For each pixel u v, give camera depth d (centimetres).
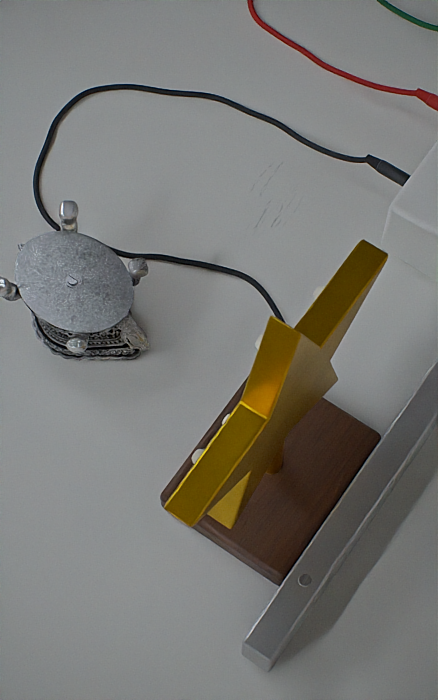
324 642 80.4
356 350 87.7
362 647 80.3
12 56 96.6
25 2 98.4
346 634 80.6
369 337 88.0
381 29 97.3
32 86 95.6
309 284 89.5
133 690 79.4
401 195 85.4
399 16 97.7
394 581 81.8
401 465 81.0
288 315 88.6
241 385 84.6
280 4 98.2
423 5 98.1
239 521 81.1
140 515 83.5
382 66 96.1
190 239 90.8
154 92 95.1
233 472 67.5
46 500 83.9
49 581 82.0
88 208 91.8
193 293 89.3
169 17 97.8
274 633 77.2
